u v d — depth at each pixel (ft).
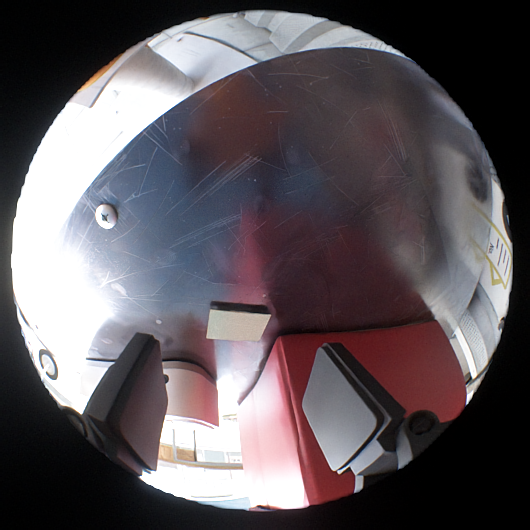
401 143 0.309
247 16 0.938
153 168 0.298
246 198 0.355
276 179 0.341
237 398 0.954
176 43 1.263
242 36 1.409
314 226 0.405
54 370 5.021
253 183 0.341
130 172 0.292
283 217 0.386
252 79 0.234
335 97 0.259
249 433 0.741
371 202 0.385
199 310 0.505
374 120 0.283
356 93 0.252
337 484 0.212
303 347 0.560
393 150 0.319
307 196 0.366
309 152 0.318
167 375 0.590
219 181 0.331
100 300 0.450
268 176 0.337
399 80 0.216
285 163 0.326
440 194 0.384
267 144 0.304
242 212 0.370
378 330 0.668
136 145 0.267
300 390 0.451
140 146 0.270
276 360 0.550
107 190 0.299
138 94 1.688
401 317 0.688
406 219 0.420
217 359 0.663
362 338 0.622
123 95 1.614
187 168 0.309
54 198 2.160
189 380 0.596
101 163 2.159
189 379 0.599
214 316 0.500
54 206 2.243
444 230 0.457
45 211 2.205
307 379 0.479
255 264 0.442
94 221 0.327
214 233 0.387
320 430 0.167
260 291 0.490
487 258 0.664
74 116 1.442
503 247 0.432
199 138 0.283
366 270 0.498
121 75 0.478
